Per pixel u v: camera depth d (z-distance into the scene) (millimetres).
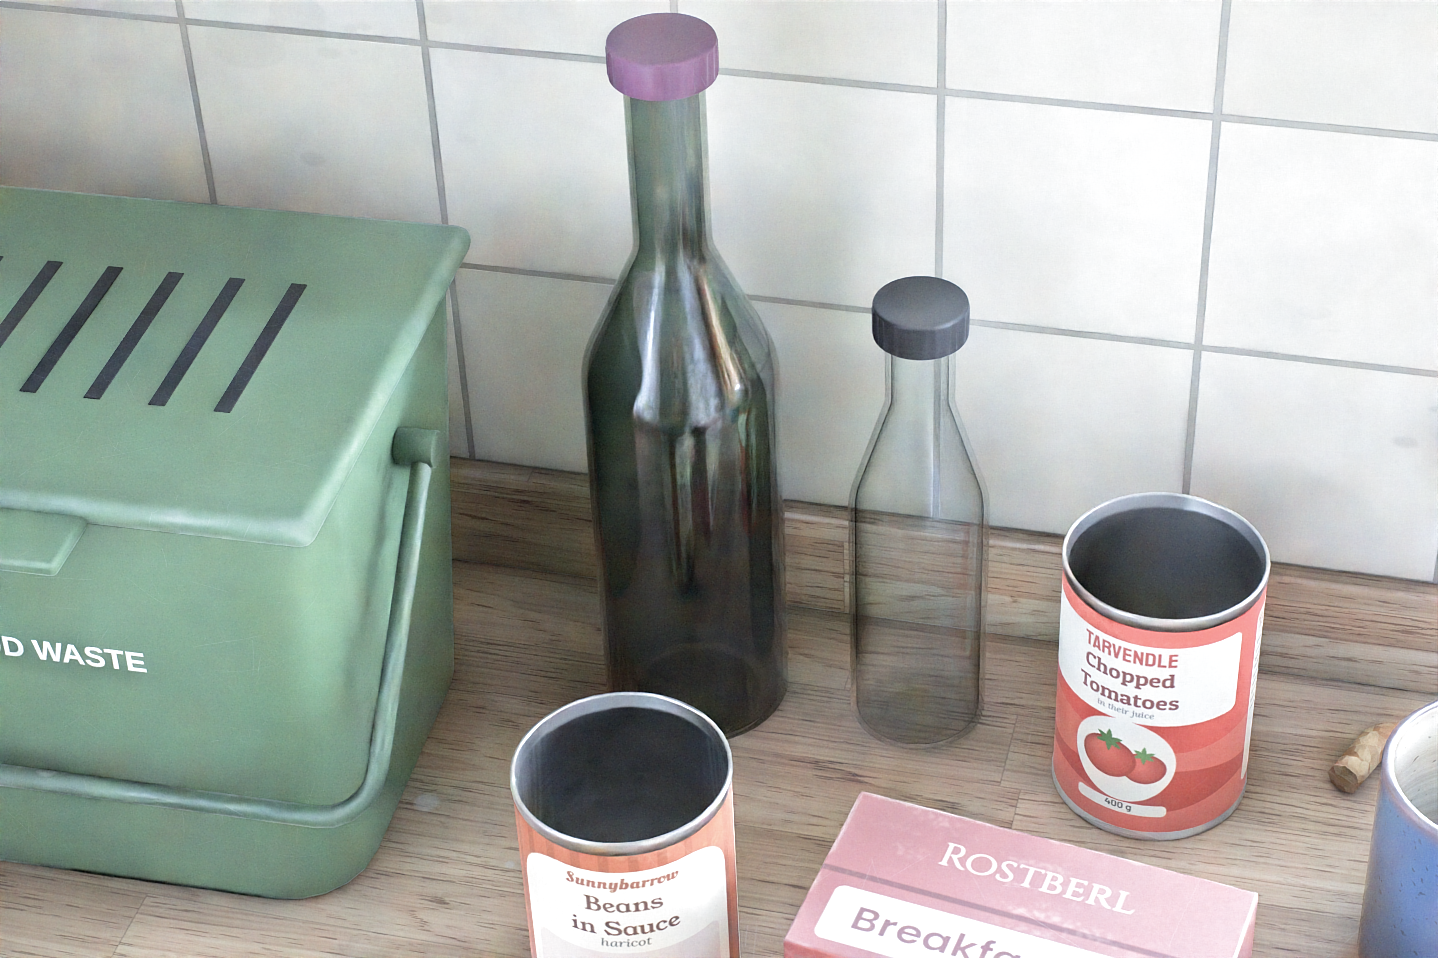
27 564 889
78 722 987
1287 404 1044
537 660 1140
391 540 999
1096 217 1016
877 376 1085
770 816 1062
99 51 1086
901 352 977
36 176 1133
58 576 937
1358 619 1088
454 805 1073
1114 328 1043
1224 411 1054
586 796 980
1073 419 1074
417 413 1007
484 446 1160
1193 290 1024
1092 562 1042
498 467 1163
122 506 903
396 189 1090
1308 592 1086
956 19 981
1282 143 978
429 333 1007
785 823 1058
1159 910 900
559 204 1074
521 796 940
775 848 1048
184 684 960
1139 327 1040
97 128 1110
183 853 1025
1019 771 1076
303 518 893
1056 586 1117
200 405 944
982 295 1050
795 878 1035
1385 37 943
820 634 1146
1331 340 1022
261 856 1016
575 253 1087
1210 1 952
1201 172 993
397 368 963
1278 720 1093
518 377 1132
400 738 1055
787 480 1129
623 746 970
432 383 1021
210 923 1028
